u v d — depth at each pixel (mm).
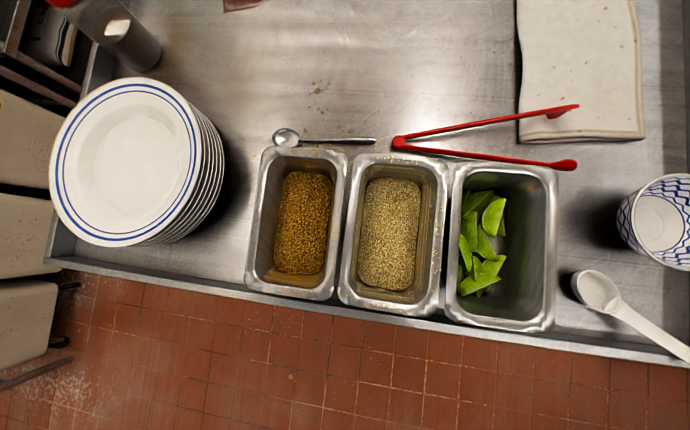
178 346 1197
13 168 972
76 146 304
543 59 306
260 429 1111
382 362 1085
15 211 992
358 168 260
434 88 327
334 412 1083
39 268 1093
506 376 1023
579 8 309
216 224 341
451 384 1044
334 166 265
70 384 1241
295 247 290
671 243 266
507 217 285
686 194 258
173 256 343
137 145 307
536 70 305
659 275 273
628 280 277
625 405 963
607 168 292
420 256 265
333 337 1120
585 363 996
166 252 345
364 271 285
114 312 1257
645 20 306
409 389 1060
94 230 284
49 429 1229
